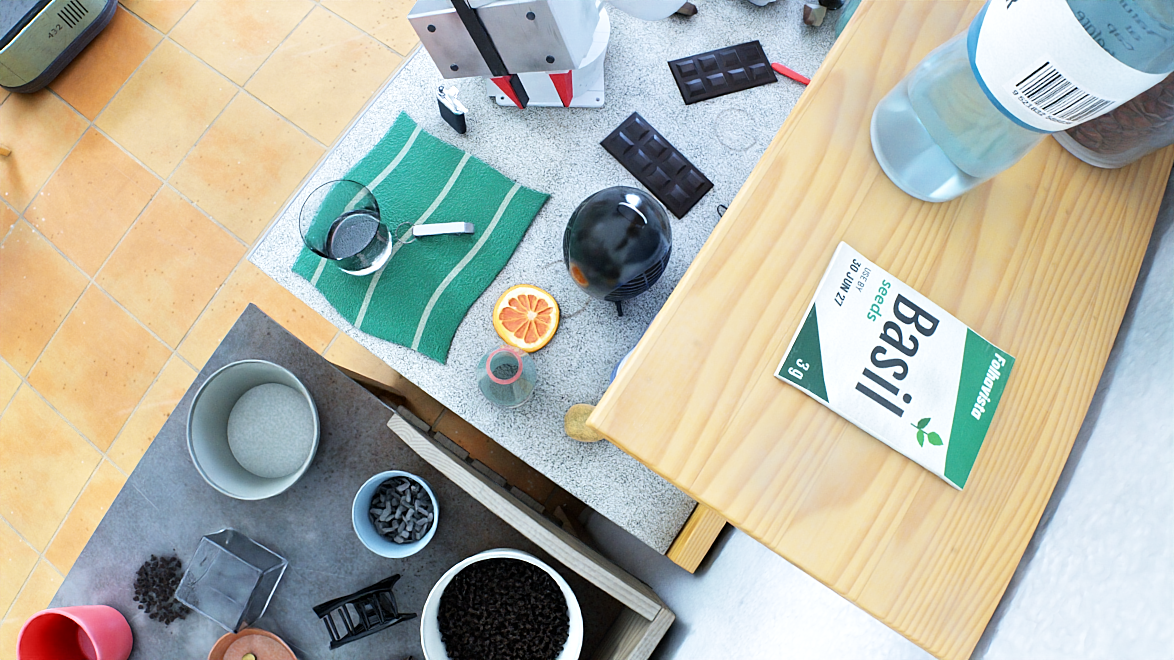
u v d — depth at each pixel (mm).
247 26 1735
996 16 217
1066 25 188
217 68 1707
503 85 519
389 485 728
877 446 297
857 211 315
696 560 696
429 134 780
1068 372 313
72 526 1479
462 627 682
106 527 712
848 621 414
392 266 753
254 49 1725
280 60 1726
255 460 740
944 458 295
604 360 758
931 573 290
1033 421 307
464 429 1613
